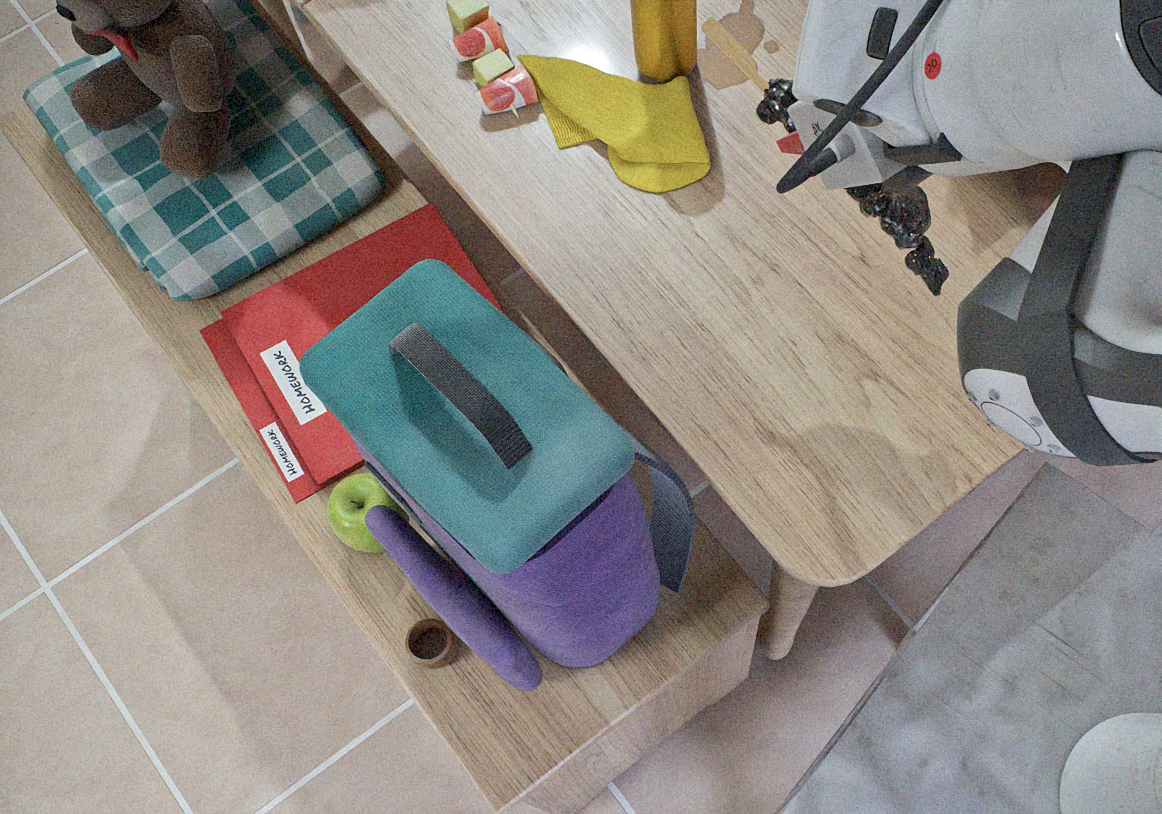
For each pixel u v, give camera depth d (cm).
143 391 164.3
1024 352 42.4
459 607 88.6
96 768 146.8
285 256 118.2
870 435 79.6
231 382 113.3
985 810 81.5
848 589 153.6
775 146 87.5
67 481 159.9
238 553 156.1
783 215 85.5
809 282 83.6
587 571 78.7
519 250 84.7
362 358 71.8
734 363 81.5
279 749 147.4
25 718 149.0
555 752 101.3
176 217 111.9
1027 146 43.6
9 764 147.1
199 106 104.5
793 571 76.6
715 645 104.5
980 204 85.6
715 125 88.2
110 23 99.0
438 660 101.3
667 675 103.5
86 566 155.8
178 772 146.6
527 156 87.4
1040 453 159.8
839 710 148.3
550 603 79.0
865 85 46.6
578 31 91.3
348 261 116.4
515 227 85.4
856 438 79.5
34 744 147.9
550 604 79.1
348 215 117.8
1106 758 77.2
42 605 154.0
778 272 83.9
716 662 120.3
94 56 118.1
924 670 84.8
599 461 69.7
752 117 88.4
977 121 45.3
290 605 153.7
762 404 80.4
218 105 105.5
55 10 187.2
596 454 69.7
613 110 87.8
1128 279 41.7
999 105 42.4
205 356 114.5
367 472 110.2
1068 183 44.3
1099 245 42.4
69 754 147.5
